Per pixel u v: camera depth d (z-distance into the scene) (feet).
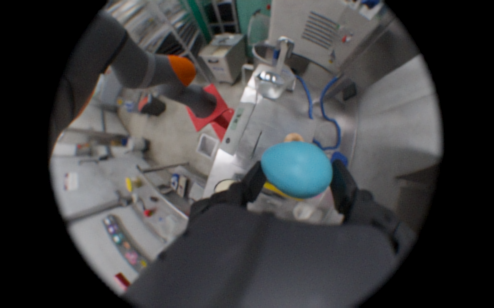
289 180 0.212
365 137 0.777
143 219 1.463
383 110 0.429
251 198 0.267
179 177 3.528
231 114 4.499
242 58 3.622
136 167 1.714
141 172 1.720
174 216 1.487
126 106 3.143
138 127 5.477
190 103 1.589
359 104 0.934
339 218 0.736
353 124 1.045
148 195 1.606
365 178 0.621
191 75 1.080
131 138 3.677
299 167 0.201
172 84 0.948
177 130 4.840
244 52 3.418
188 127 4.760
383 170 0.376
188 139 4.715
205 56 2.638
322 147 1.296
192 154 4.638
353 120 1.053
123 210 1.115
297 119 1.114
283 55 0.866
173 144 4.820
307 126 1.095
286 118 1.130
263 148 1.138
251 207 1.414
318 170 0.182
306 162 0.198
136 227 1.066
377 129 0.556
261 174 0.326
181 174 3.676
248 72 4.611
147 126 5.270
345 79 0.648
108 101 1.694
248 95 1.529
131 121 5.784
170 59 0.659
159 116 5.131
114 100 2.087
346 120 1.244
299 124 1.108
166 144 4.890
